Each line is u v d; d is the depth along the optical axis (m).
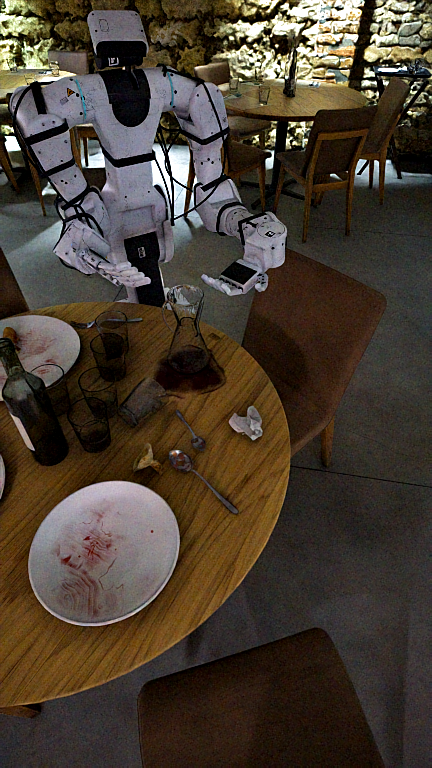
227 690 0.854
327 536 1.565
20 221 3.386
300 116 2.814
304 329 1.363
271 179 4.022
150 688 0.862
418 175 4.116
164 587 0.719
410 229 3.305
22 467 0.885
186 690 0.855
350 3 3.588
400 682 1.250
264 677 0.870
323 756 0.790
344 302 1.244
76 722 1.182
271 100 3.100
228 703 0.840
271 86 3.431
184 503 0.829
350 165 2.946
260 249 1.081
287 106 2.979
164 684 0.867
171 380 1.065
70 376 1.075
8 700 0.608
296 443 1.295
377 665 1.280
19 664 0.639
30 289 2.703
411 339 2.363
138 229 1.372
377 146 3.284
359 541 1.552
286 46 3.994
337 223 3.372
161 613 0.690
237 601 1.408
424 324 2.459
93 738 1.158
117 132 1.122
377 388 2.097
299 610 1.388
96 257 0.899
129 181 1.234
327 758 0.788
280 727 0.817
